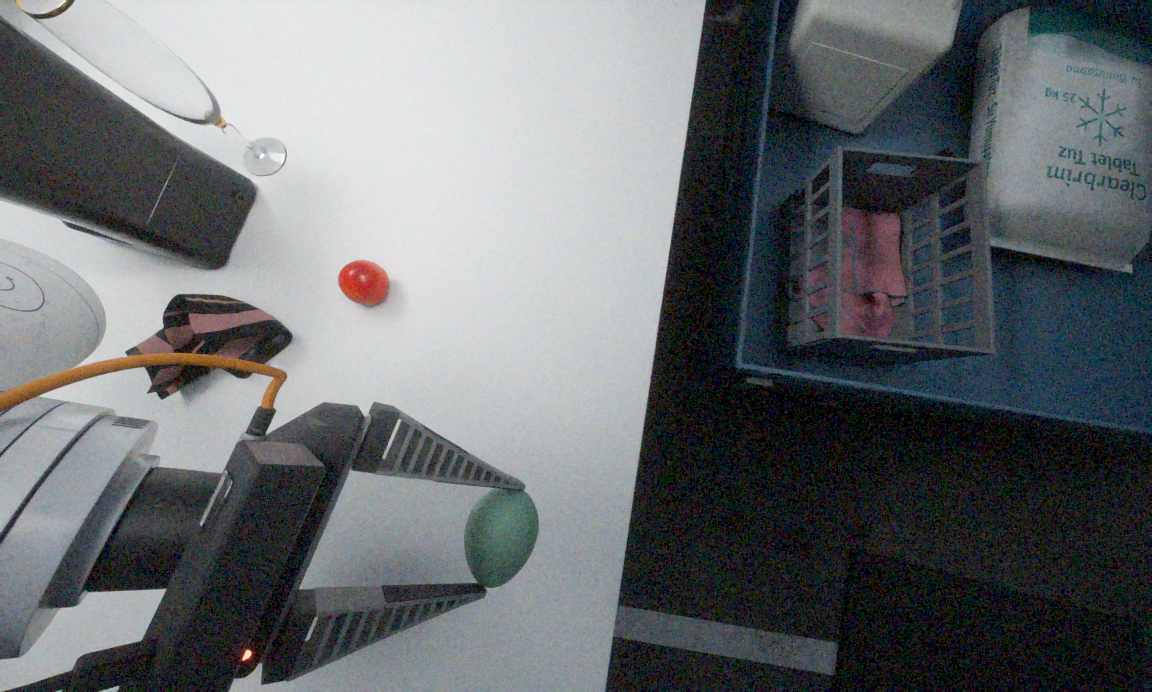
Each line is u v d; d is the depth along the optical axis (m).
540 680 0.436
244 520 0.143
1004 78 0.908
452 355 0.491
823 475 1.356
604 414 0.481
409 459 0.244
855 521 1.333
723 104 1.574
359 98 0.546
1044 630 1.263
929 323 0.929
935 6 0.750
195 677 0.141
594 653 0.441
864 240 0.929
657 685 1.255
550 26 0.565
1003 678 1.241
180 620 0.136
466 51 0.558
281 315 0.498
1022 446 1.375
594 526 0.461
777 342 0.920
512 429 0.478
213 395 0.482
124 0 0.568
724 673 1.261
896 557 1.317
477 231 0.517
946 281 0.804
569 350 0.493
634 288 0.506
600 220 0.520
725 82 1.589
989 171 0.892
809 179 0.857
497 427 0.478
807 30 0.794
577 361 0.491
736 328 0.694
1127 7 0.888
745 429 1.378
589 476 0.470
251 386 0.484
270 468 0.146
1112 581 1.309
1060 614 1.271
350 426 0.215
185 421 0.477
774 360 0.914
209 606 0.140
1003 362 0.916
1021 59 0.899
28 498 0.134
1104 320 0.932
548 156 0.534
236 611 0.147
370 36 0.561
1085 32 0.891
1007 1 0.914
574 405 0.483
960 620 1.267
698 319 1.438
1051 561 1.317
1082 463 1.367
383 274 0.478
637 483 1.349
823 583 1.303
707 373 0.834
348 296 0.465
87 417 0.159
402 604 0.249
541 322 0.498
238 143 0.535
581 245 0.514
